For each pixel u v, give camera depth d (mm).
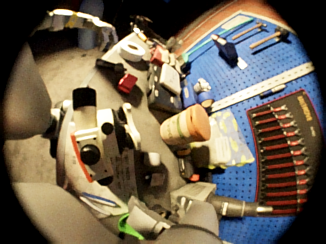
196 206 58
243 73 282
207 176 362
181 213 193
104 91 216
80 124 95
